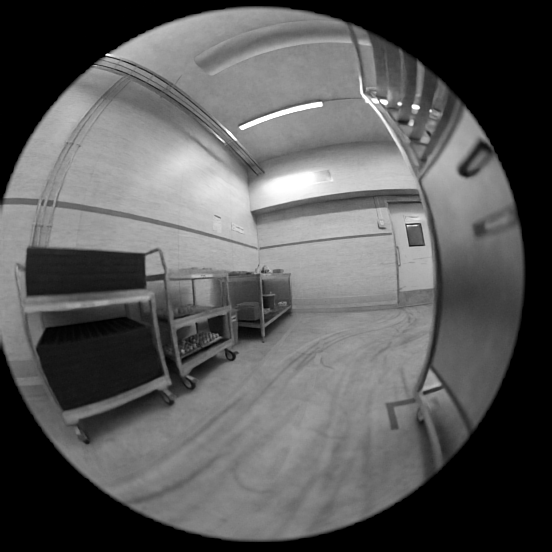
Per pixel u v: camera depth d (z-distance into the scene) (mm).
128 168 1079
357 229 2782
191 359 1106
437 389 328
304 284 3286
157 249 931
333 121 1921
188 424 621
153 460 286
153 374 751
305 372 1185
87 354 422
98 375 439
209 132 2198
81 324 651
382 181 2224
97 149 686
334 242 3001
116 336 601
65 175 465
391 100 299
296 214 3331
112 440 278
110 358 535
